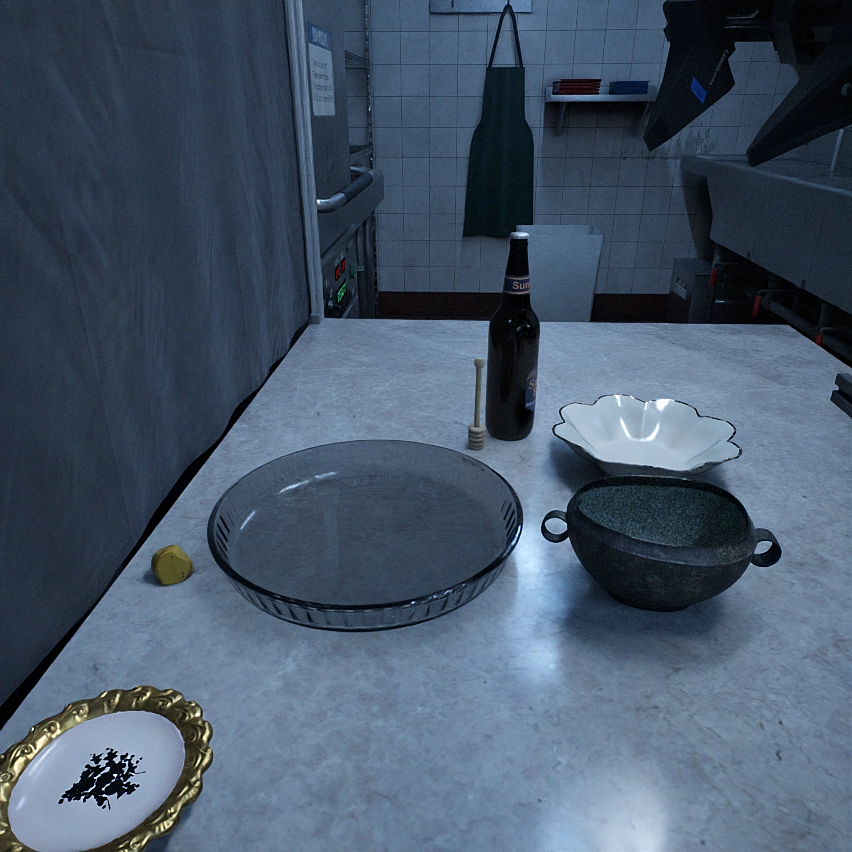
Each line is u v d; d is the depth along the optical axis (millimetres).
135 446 637
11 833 371
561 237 3636
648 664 498
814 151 3556
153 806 390
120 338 606
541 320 3851
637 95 3465
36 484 486
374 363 1080
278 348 1091
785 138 347
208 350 795
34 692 476
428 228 4046
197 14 759
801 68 3628
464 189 3946
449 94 3746
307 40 1392
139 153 638
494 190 3904
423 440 830
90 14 552
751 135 3768
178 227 713
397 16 3606
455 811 395
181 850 376
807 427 865
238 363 920
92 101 555
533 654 507
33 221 478
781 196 2578
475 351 1133
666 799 403
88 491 550
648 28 3580
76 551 533
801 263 2531
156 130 664
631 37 3600
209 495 713
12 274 456
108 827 382
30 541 484
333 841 379
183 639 521
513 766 422
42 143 487
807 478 747
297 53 1112
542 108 3755
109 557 585
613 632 528
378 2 3584
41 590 498
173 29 692
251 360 956
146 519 661
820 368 1058
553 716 456
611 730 446
